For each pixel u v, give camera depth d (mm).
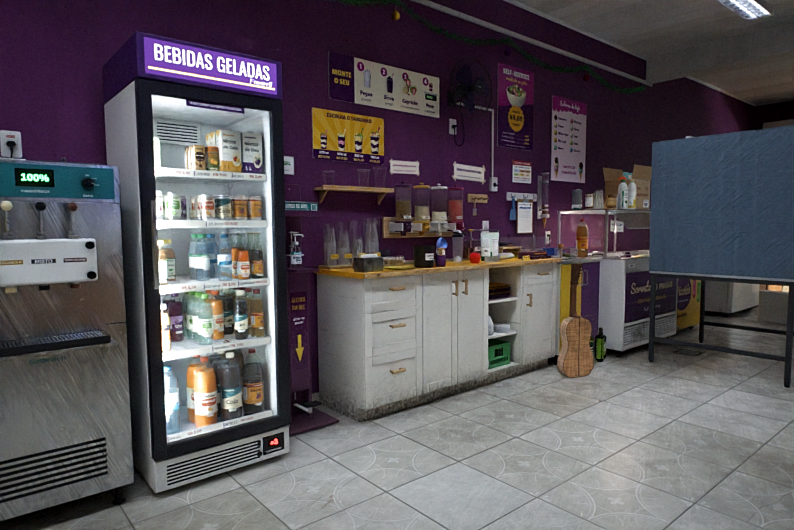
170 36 2800
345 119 3530
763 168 3790
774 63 6402
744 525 2057
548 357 4291
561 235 5255
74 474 2100
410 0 3836
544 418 3212
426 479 2449
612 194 4815
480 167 4427
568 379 4019
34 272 1926
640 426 3073
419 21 3905
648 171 5297
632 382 3929
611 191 5304
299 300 3095
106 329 2144
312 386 3491
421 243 4046
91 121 2588
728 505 2206
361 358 3107
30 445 2000
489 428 3059
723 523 2073
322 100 3416
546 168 5029
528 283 4060
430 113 4021
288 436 2663
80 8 2532
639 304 4764
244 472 2530
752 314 6843
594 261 4602
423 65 3955
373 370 3137
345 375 3248
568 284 4380
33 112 2437
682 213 4219
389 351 3200
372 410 3227
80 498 2299
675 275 4312
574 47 5213
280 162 2534
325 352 3411
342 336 3248
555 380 3993
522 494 2308
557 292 4354
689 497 2272
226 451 2456
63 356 2053
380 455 2708
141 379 2331
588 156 5490
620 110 5857
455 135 4216
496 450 2762
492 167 4510
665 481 2415
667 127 6625
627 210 4821
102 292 2126
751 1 4470
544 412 3314
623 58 5834
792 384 3853
